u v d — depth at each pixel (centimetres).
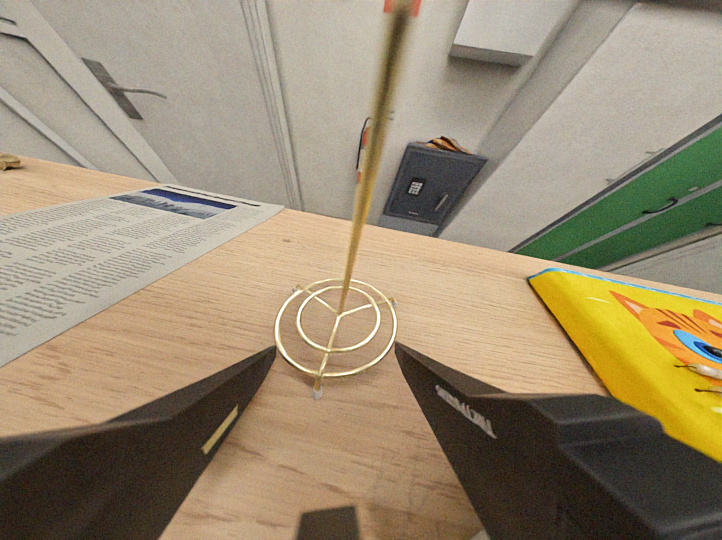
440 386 6.4
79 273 12.6
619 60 50.7
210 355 9.8
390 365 10.7
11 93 36.6
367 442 7.9
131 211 19.7
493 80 83.5
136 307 11.3
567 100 58.9
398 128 106.7
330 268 16.8
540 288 17.5
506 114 89.5
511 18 62.8
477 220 105.1
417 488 7.1
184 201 23.2
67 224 16.5
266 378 9.3
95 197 21.0
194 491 6.3
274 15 80.2
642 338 11.6
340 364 10.3
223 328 11.0
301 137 122.0
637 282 22.9
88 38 45.0
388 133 109.9
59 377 8.2
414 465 7.6
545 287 17.0
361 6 73.7
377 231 24.1
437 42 77.6
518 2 60.1
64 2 40.8
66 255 13.7
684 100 54.3
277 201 144.8
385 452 7.8
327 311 13.0
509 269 21.1
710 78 50.2
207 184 86.2
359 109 102.7
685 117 57.0
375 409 8.9
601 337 12.1
